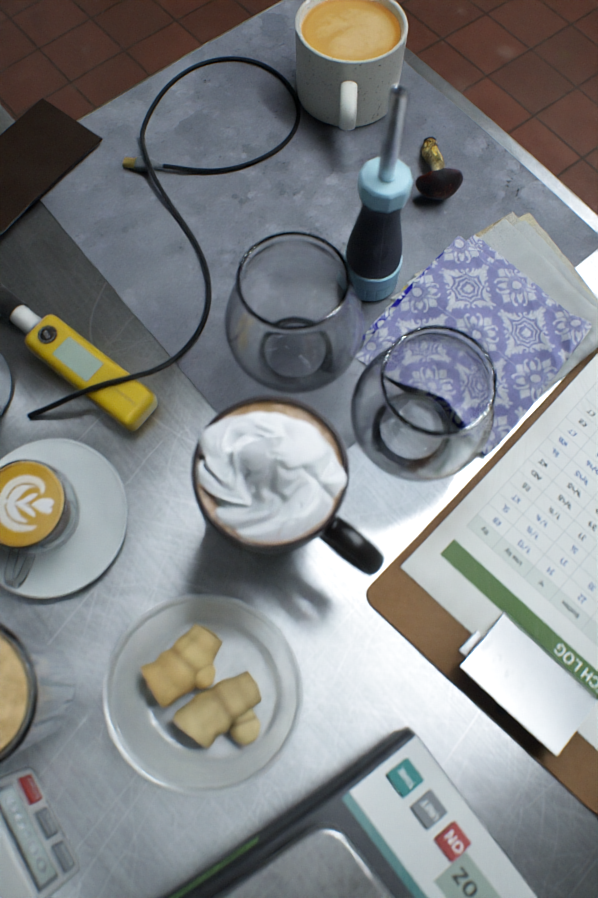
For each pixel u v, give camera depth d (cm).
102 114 58.3
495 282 52.4
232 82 59.3
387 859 38.7
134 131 57.7
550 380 49.9
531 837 43.0
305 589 47.4
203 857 42.5
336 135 57.7
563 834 43.0
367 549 38.0
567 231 55.4
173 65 59.9
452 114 58.6
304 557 48.1
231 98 58.8
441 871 39.1
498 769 44.2
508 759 44.4
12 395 51.1
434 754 44.5
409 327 52.0
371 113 56.5
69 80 169.8
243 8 177.1
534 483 49.2
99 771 43.9
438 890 38.6
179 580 47.5
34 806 40.7
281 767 44.2
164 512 48.8
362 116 56.5
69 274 54.0
